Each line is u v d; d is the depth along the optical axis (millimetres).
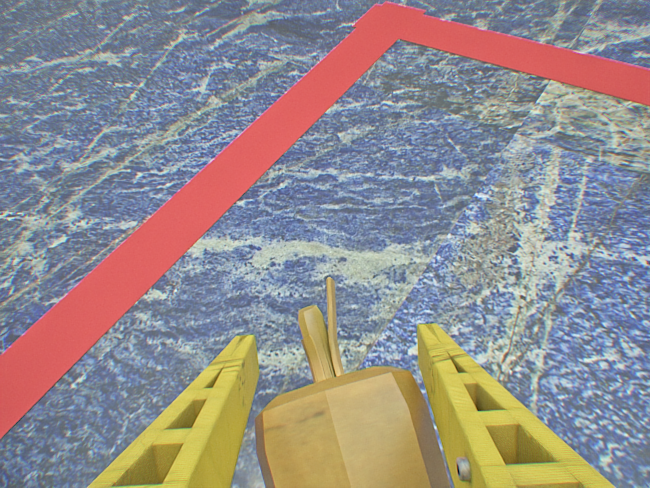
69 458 191
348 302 220
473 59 315
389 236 239
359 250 236
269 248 242
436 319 210
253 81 326
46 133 316
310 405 83
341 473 78
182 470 61
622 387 186
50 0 428
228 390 80
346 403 82
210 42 360
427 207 247
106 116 320
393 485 78
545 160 257
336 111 298
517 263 222
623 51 304
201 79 333
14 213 276
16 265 253
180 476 59
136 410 200
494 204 244
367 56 328
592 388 187
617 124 267
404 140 277
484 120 280
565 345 198
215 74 335
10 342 226
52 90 345
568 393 186
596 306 206
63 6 419
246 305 224
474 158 264
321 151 279
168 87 332
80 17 404
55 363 216
